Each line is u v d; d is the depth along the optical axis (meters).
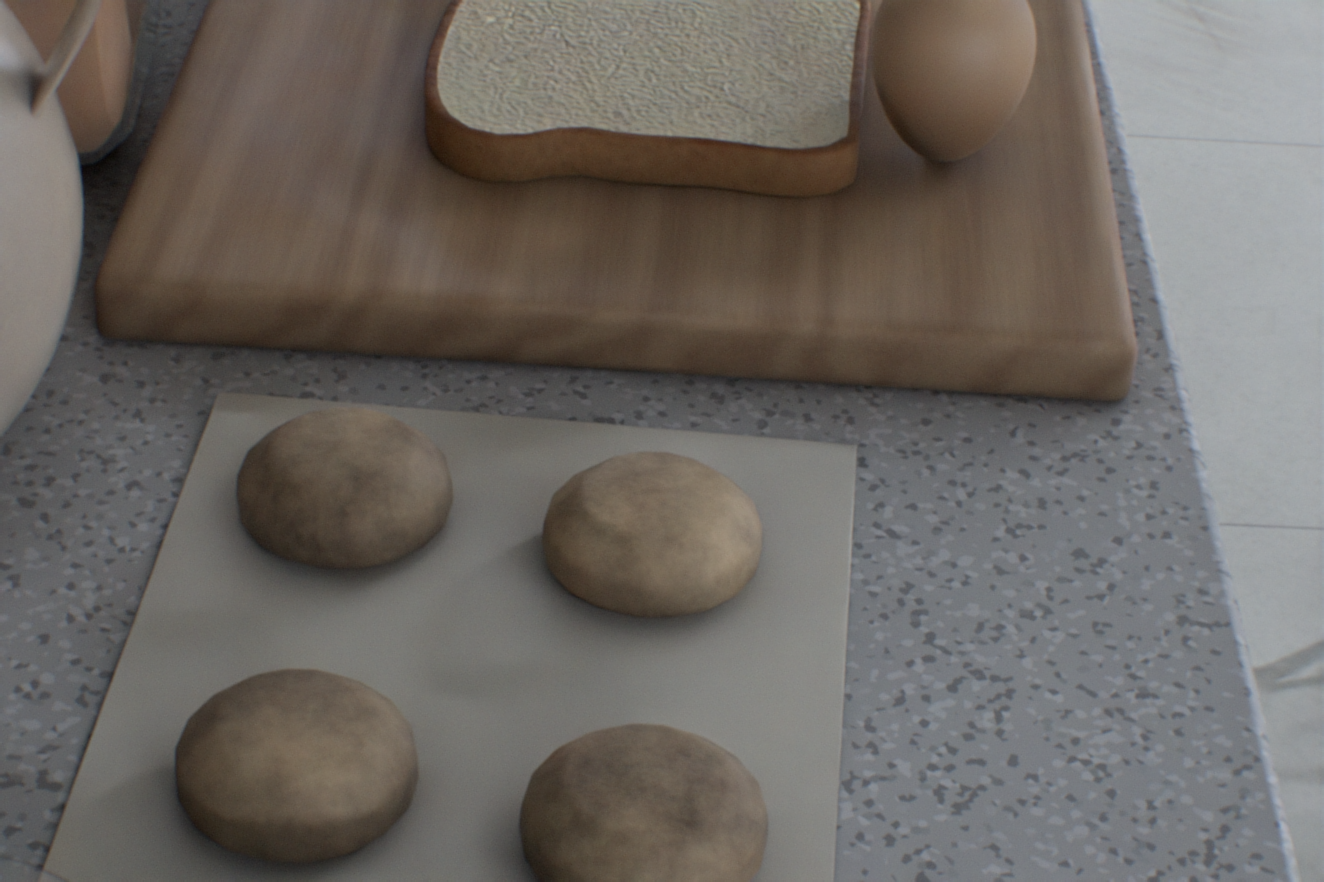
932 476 0.659
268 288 0.681
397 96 0.760
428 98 0.733
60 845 0.547
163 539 0.629
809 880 0.548
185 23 0.829
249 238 0.698
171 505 0.639
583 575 0.606
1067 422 0.679
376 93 0.761
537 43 0.759
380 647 0.600
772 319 0.678
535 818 0.539
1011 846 0.559
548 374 0.687
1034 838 0.561
